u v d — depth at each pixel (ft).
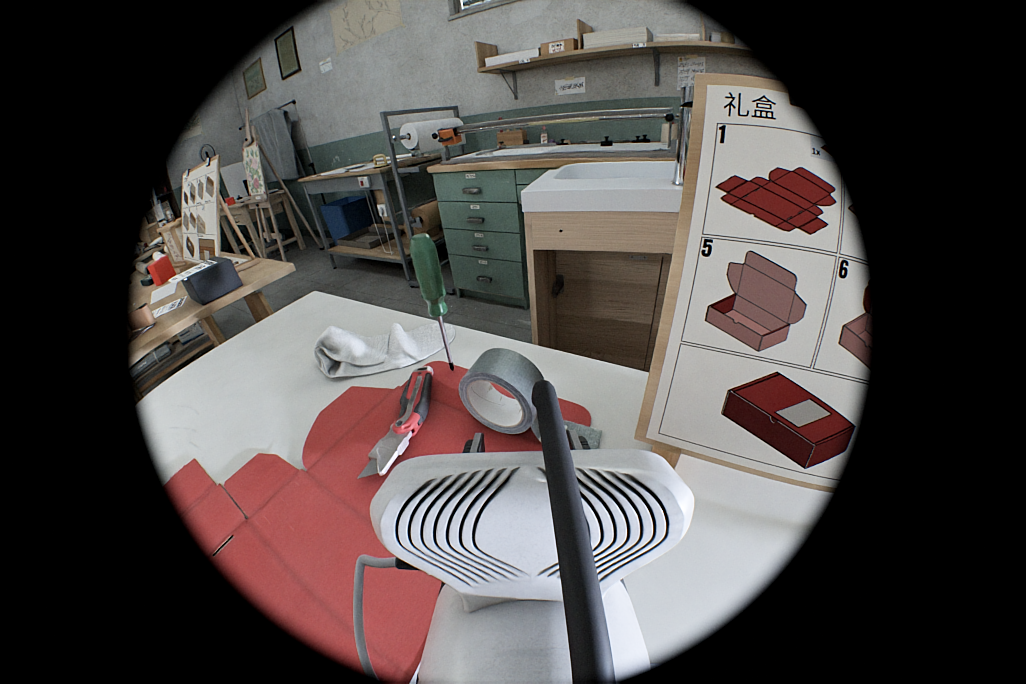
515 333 5.937
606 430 1.122
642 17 4.976
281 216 14.639
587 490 0.267
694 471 0.946
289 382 1.538
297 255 11.898
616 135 6.374
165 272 3.074
